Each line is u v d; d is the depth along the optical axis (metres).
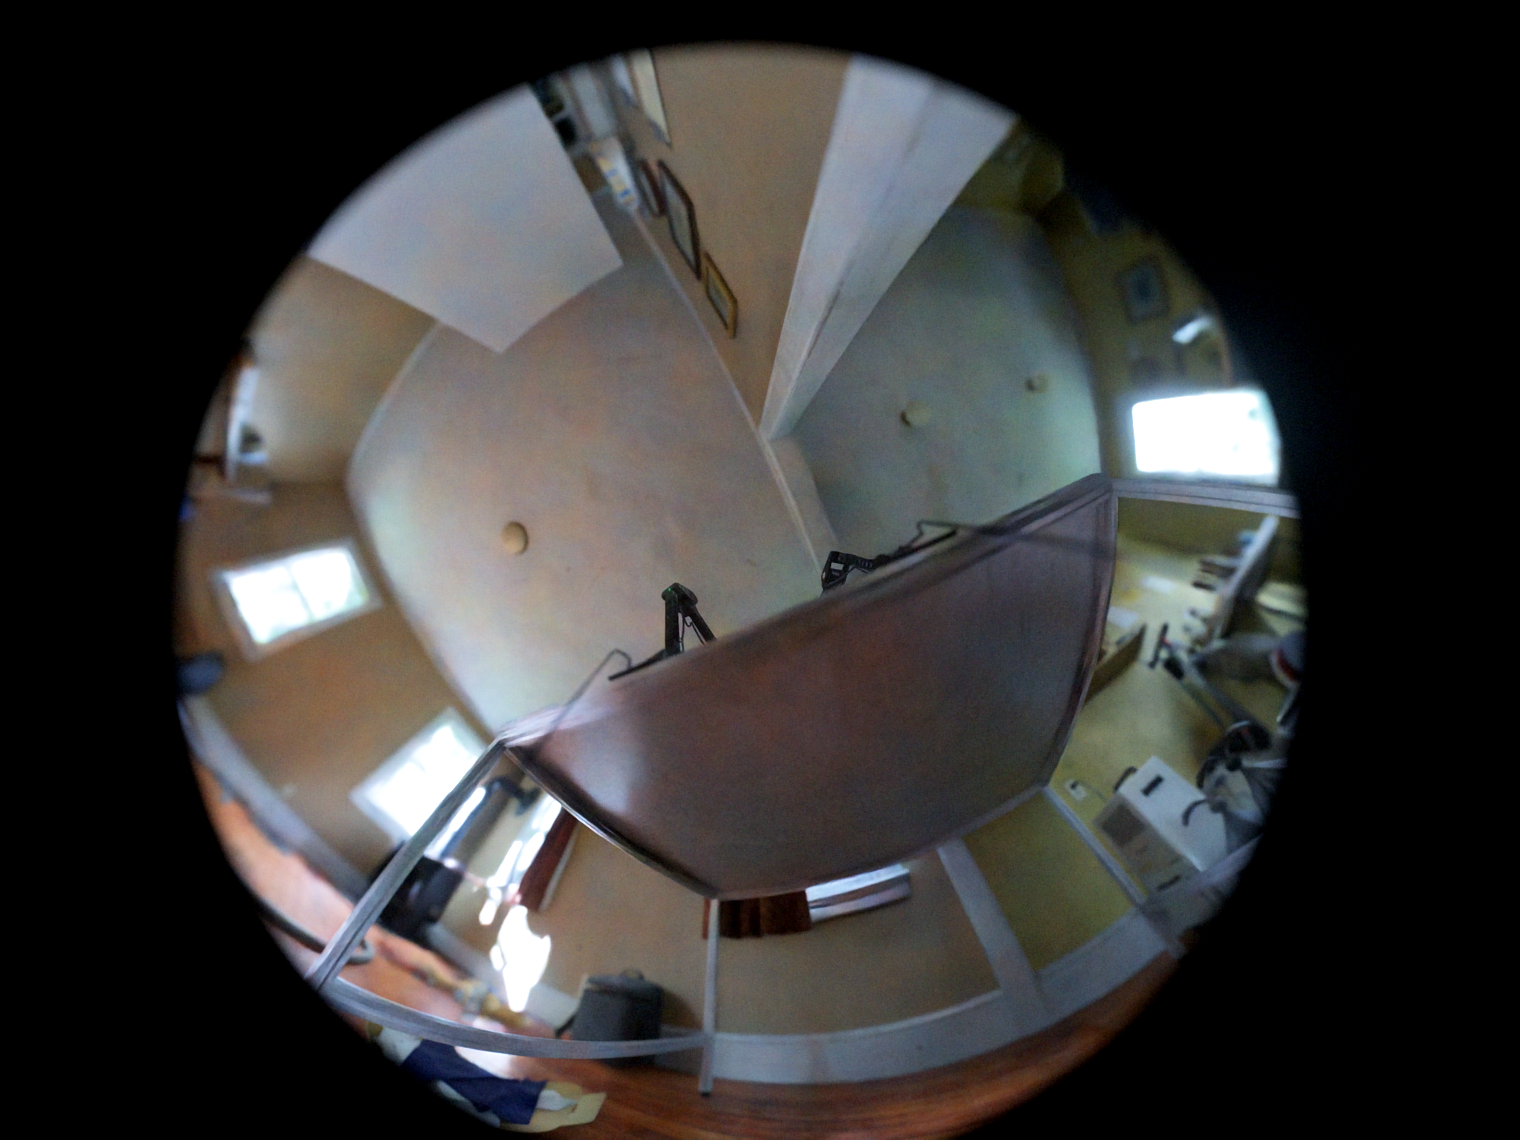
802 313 0.430
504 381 1.476
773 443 1.476
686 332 1.444
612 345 1.455
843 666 0.453
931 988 0.419
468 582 2.127
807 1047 0.367
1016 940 0.399
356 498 1.669
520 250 0.470
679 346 1.486
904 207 0.133
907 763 0.564
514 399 1.547
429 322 1.035
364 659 1.612
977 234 0.859
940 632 0.430
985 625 0.425
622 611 2.239
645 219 0.881
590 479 1.838
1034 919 0.424
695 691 0.472
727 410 1.677
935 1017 0.318
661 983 0.720
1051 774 0.636
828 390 1.605
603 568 2.100
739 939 0.876
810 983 0.607
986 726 0.532
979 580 0.393
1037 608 0.412
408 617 2.262
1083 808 0.609
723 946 0.859
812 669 0.454
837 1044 0.351
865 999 0.480
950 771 0.594
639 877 1.358
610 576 2.125
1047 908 0.424
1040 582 0.391
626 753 0.541
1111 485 0.275
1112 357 0.890
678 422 1.704
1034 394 1.421
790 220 0.258
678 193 0.396
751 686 0.467
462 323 0.612
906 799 0.633
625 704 0.454
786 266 0.373
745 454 1.795
